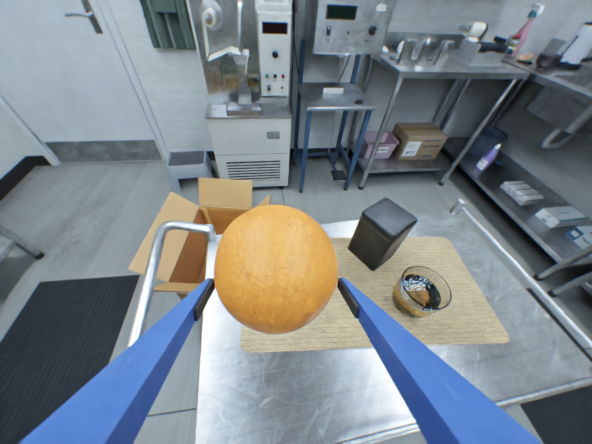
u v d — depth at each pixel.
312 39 1.250
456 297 0.492
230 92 1.474
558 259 1.365
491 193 1.736
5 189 1.751
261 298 0.104
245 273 0.105
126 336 1.155
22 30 1.365
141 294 0.381
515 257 1.594
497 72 1.368
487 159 1.835
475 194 2.028
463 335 0.441
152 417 0.959
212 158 2.161
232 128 1.478
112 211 1.698
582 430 0.995
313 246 0.115
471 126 2.257
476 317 0.465
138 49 1.496
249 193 1.322
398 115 2.073
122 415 0.054
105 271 1.381
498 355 0.423
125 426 0.056
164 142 1.985
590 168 1.602
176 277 1.096
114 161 2.069
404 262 0.544
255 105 1.493
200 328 1.196
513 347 0.434
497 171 1.926
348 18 1.161
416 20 1.564
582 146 1.634
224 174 1.740
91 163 2.062
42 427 0.051
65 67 1.521
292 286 0.105
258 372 0.388
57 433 0.050
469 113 2.147
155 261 0.425
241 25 1.181
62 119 1.755
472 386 0.065
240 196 1.326
